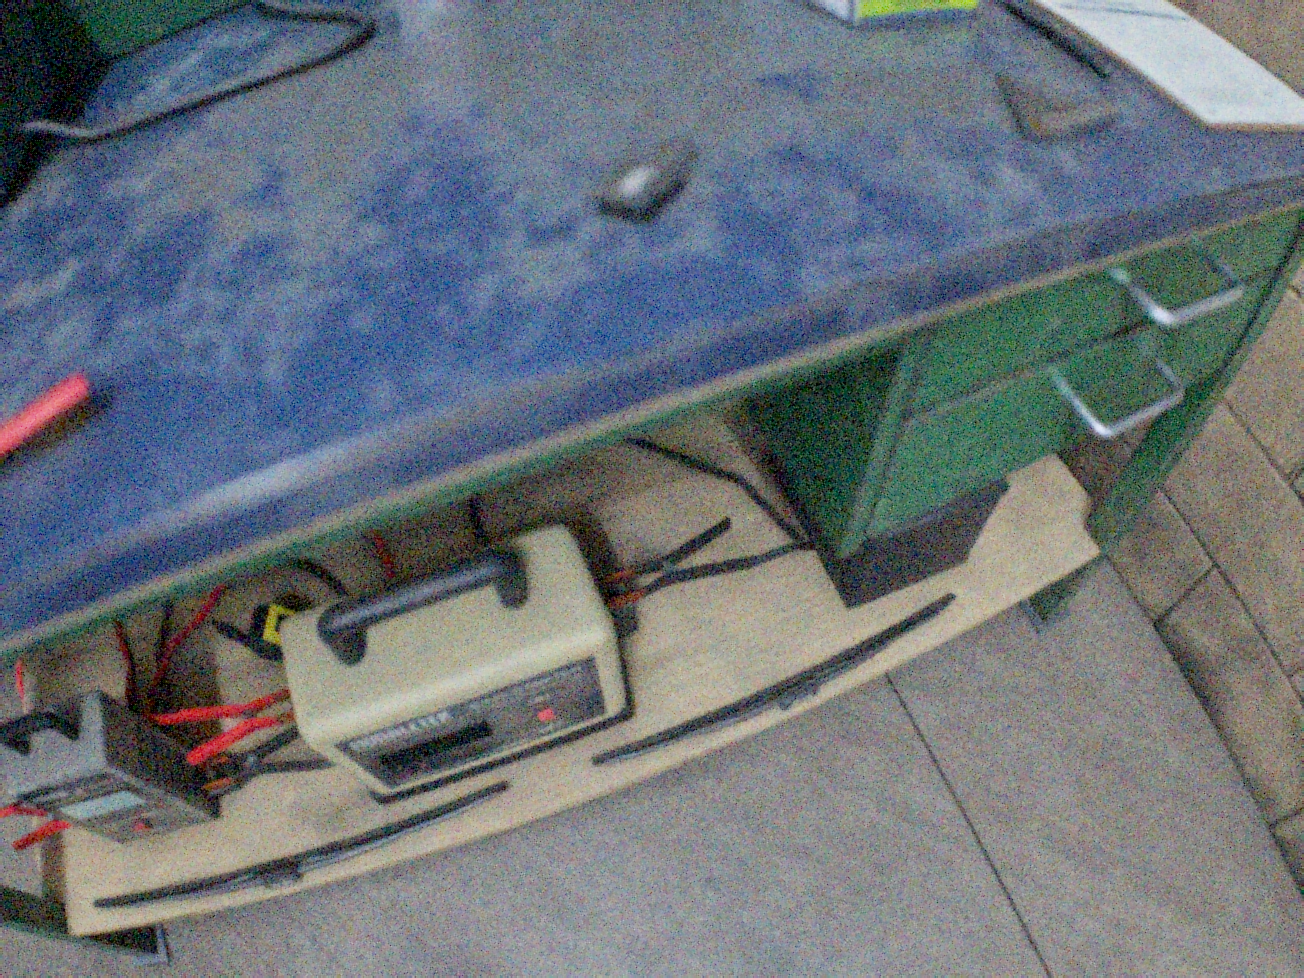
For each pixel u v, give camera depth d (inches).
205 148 15.67
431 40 17.83
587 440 13.68
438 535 38.84
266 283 12.29
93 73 21.16
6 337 12.38
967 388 17.47
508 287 11.72
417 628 26.02
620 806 39.02
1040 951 32.03
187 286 12.51
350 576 37.67
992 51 16.73
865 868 36.11
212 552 10.35
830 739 40.46
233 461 10.07
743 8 18.03
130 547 9.56
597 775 31.60
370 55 17.67
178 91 18.24
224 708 27.88
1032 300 15.70
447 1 19.62
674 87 15.30
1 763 39.50
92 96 19.61
